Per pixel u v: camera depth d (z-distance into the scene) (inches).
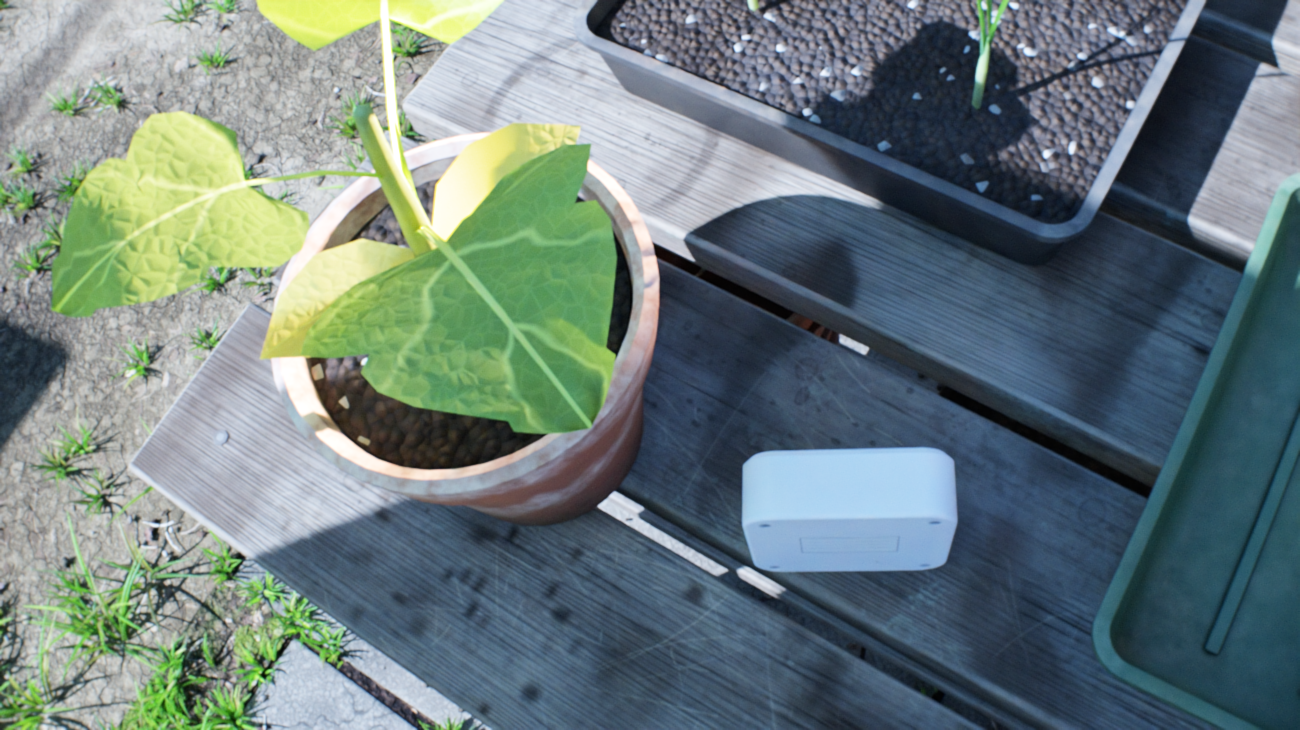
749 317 19.30
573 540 18.26
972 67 18.59
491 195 11.71
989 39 16.75
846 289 19.14
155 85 57.61
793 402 18.57
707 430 18.63
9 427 50.69
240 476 19.68
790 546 16.11
